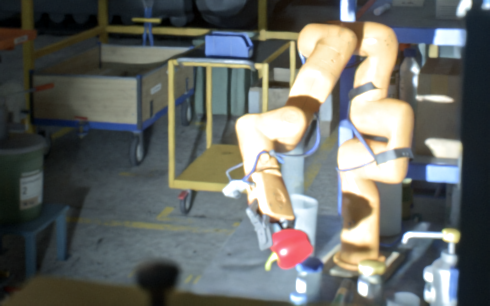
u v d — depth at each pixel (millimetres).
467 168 710
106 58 7744
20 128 4729
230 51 5549
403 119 2437
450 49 8073
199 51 5799
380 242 2708
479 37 697
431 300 2166
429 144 3003
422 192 4048
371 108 2471
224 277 2465
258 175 2177
